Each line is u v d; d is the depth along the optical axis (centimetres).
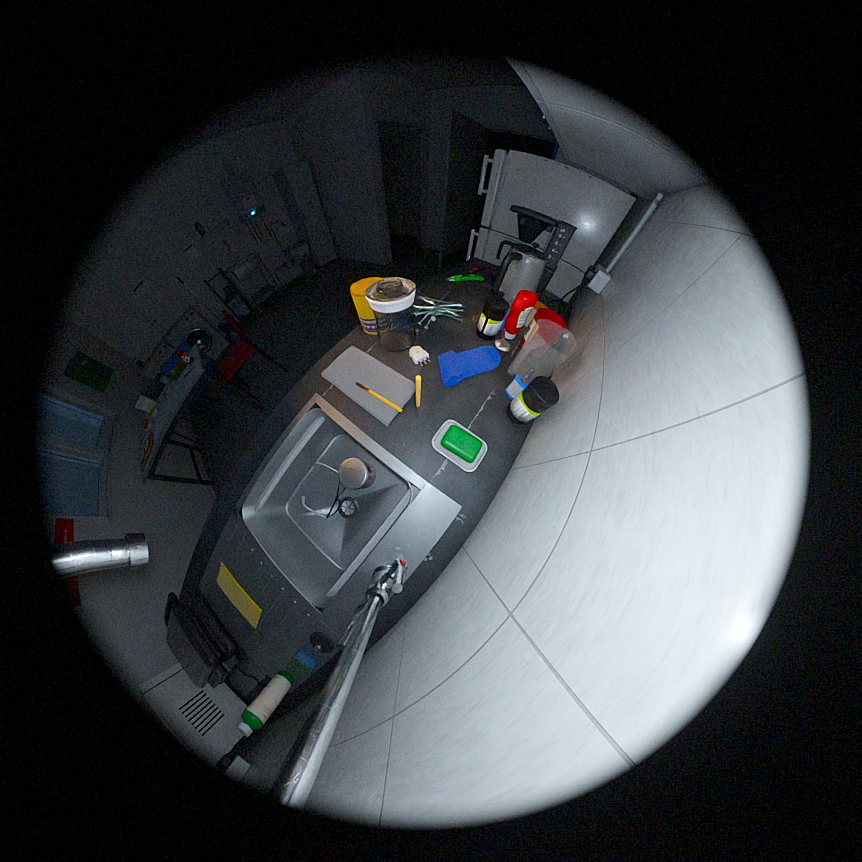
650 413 8.6
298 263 209.0
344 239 194.6
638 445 9.0
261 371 153.9
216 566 25.2
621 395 13.2
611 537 7.7
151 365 75.7
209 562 25.4
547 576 10.7
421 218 187.3
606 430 13.9
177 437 102.1
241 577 25.7
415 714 5.9
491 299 35.1
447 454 35.7
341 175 85.4
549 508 16.7
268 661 18.0
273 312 189.9
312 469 51.6
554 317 36.6
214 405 142.8
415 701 7.4
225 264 111.5
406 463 35.6
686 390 5.2
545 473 21.9
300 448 41.5
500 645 8.6
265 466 34.6
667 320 7.2
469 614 14.7
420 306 46.1
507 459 35.9
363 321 41.4
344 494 49.6
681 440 5.1
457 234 170.7
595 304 30.4
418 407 33.7
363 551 33.8
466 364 42.4
